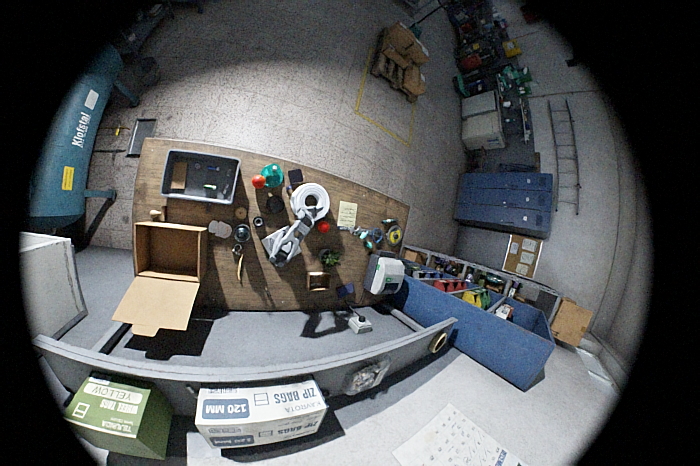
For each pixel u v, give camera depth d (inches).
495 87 72.94
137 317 11.24
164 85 23.81
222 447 6.29
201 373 8.16
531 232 66.51
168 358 12.68
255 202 24.81
